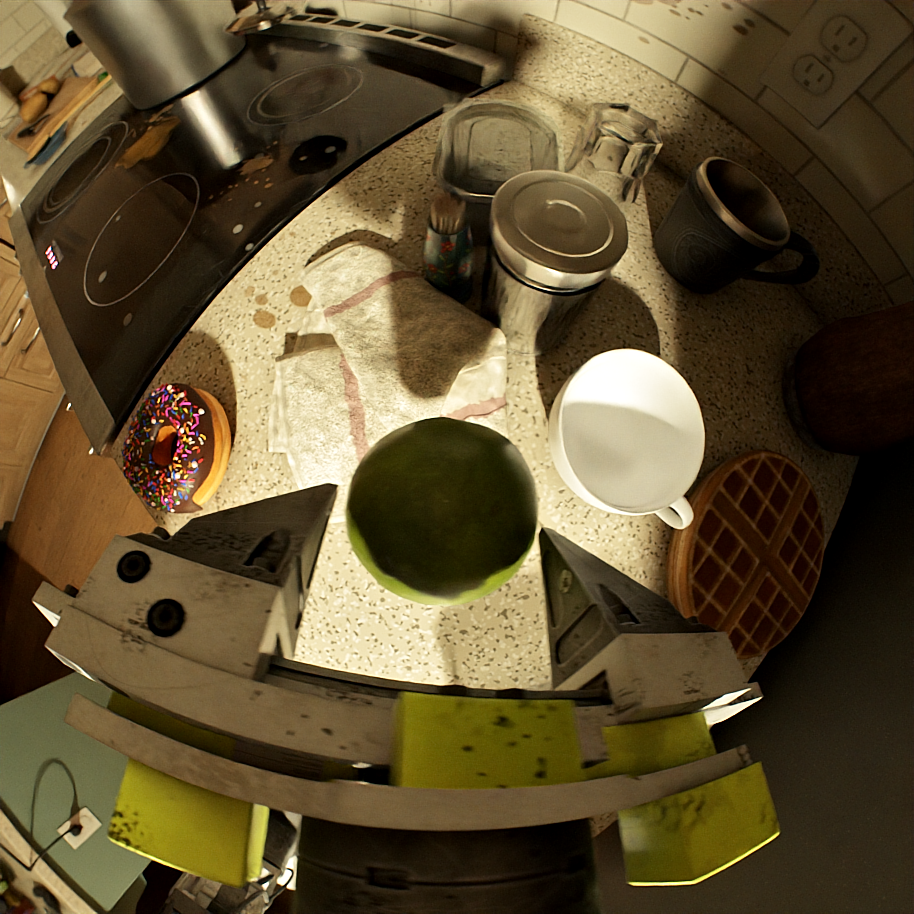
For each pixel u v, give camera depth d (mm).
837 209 189
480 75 284
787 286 298
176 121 287
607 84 247
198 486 224
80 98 290
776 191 225
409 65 299
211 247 273
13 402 832
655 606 100
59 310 263
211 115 287
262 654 57
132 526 1128
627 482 260
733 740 248
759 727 233
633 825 51
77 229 271
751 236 190
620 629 85
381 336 243
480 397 248
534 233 159
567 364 280
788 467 244
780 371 289
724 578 235
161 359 266
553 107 303
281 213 277
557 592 120
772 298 295
